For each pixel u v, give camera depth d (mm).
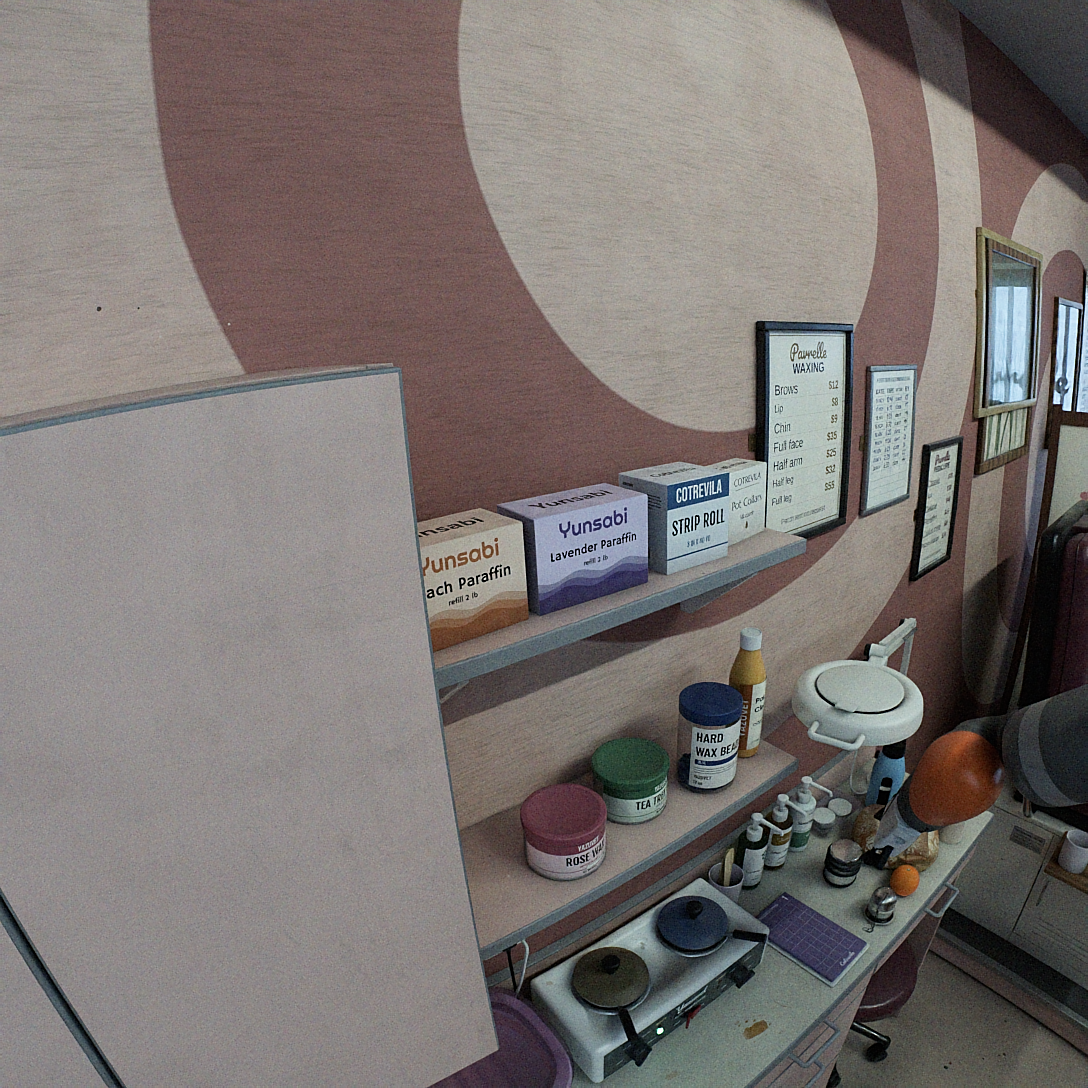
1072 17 1115
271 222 528
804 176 909
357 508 342
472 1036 497
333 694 357
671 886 1096
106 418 261
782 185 883
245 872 346
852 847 1116
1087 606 1317
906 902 1038
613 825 798
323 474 328
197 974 337
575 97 662
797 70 856
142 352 494
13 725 258
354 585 351
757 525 841
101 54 406
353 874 389
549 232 688
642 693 940
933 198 1167
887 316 1121
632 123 713
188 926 329
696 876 1137
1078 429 1788
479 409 692
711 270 835
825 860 1141
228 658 318
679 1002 827
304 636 340
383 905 408
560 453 763
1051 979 1406
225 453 297
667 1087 768
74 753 278
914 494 1327
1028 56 1291
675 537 715
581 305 733
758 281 892
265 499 313
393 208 587
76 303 451
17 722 259
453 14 560
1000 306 1462
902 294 1143
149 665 295
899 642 1120
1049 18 1123
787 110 859
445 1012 469
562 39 633
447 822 423
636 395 808
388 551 358
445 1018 471
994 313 1440
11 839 263
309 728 352
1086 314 2059
